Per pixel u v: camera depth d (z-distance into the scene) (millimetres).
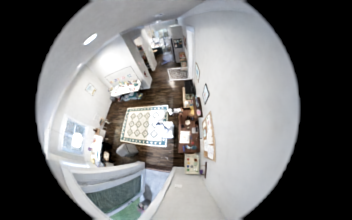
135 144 2724
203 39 788
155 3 232
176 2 253
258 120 216
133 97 3620
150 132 2853
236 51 295
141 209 913
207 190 623
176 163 2155
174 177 1284
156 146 2560
